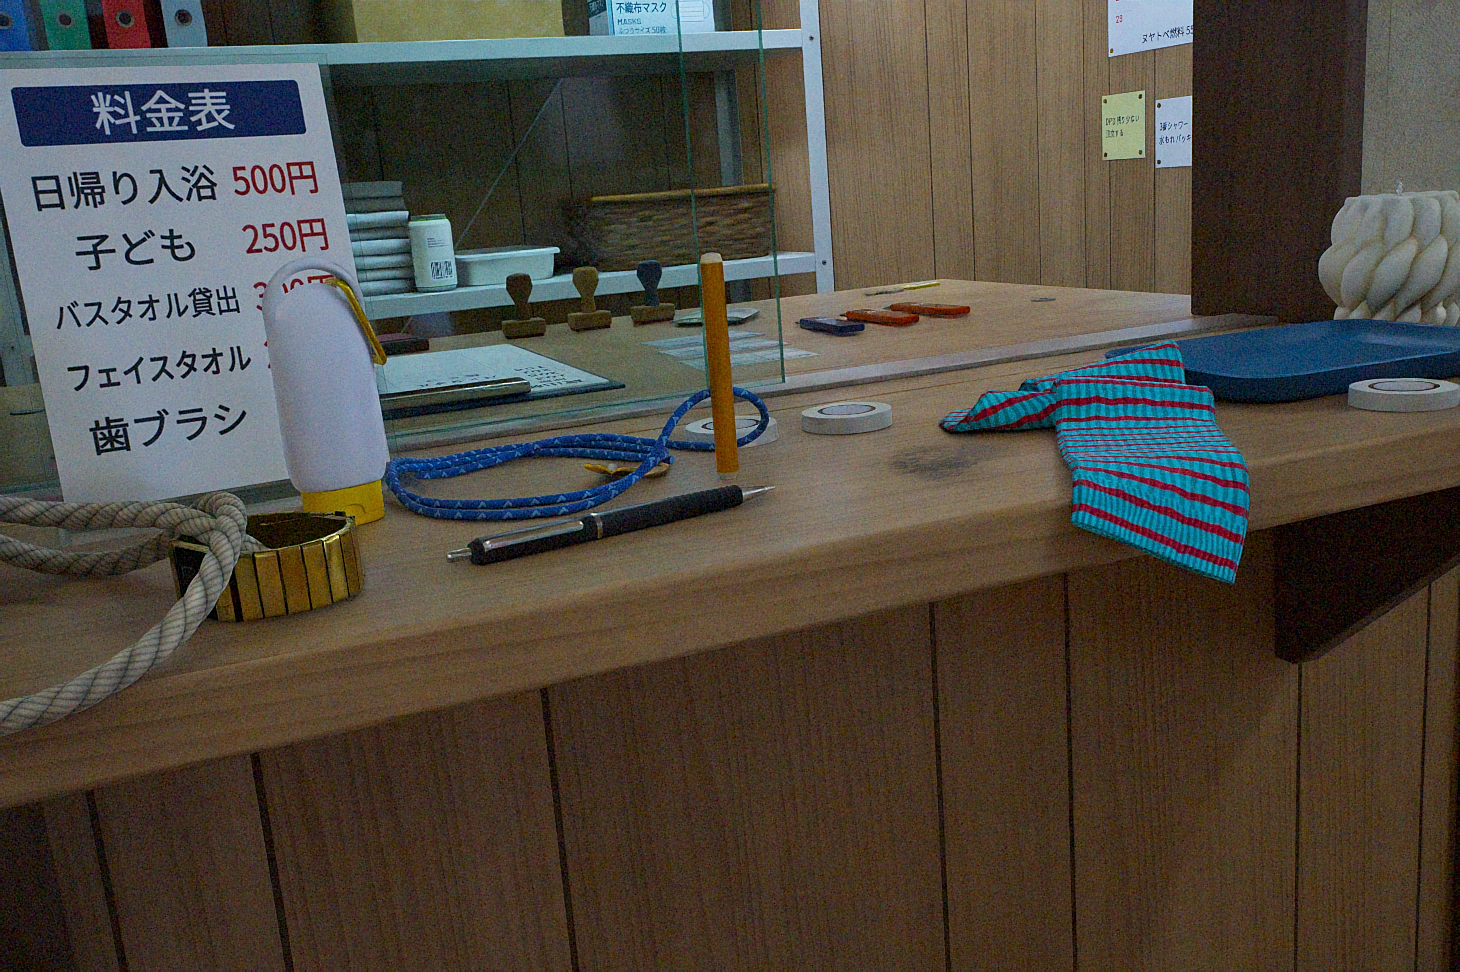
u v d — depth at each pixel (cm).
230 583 43.6
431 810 72.1
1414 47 90.4
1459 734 104.9
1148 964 95.9
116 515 47.5
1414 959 107.7
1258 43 93.2
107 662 38.6
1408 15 89.7
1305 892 101.1
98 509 47.9
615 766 76.1
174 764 40.1
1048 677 87.6
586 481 61.2
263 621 44.0
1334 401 66.0
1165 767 93.1
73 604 47.7
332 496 55.3
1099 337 92.0
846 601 48.5
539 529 49.2
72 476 57.8
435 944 73.6
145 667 39.0
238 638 42.4
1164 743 92.7
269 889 69.4
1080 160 266.1
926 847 86.0
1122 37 249.4
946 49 283.3
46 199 57.5
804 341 105.8
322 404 54.4
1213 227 99.7
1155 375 68.5
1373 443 57.8
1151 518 52.0
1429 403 62.0
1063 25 264.5
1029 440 62.6
